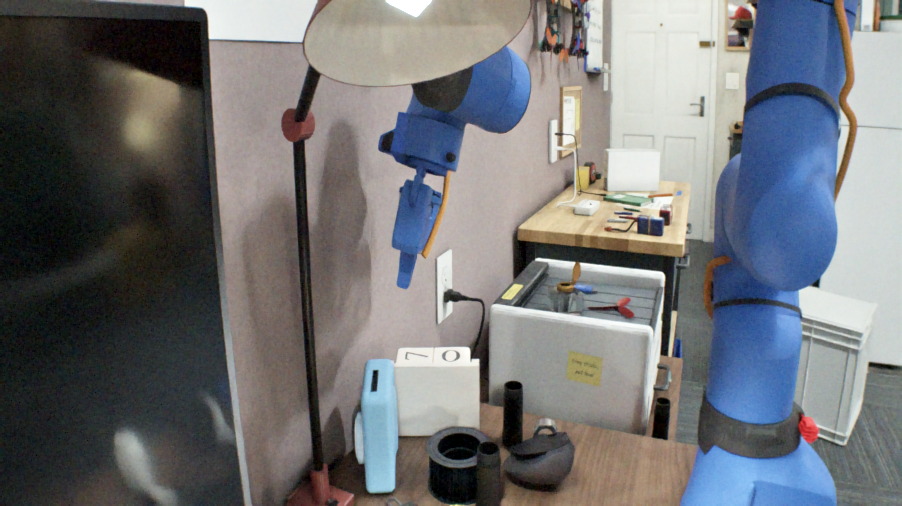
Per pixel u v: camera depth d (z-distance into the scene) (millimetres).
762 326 604
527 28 1622
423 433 903
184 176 333
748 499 605
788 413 612
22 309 243
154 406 319
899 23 2408
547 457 718
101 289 284
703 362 2878
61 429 263
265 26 661
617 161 2039
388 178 959
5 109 230
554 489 771
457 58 381
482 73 662
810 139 523
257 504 698
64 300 263
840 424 2091
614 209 1778
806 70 528
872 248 2559
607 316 1199
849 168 2554
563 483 782
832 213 496
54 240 257
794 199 499
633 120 5142
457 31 374
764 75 560
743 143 574
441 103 660
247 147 653
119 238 293
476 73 656
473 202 1316
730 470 627
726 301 642
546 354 1131
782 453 605
